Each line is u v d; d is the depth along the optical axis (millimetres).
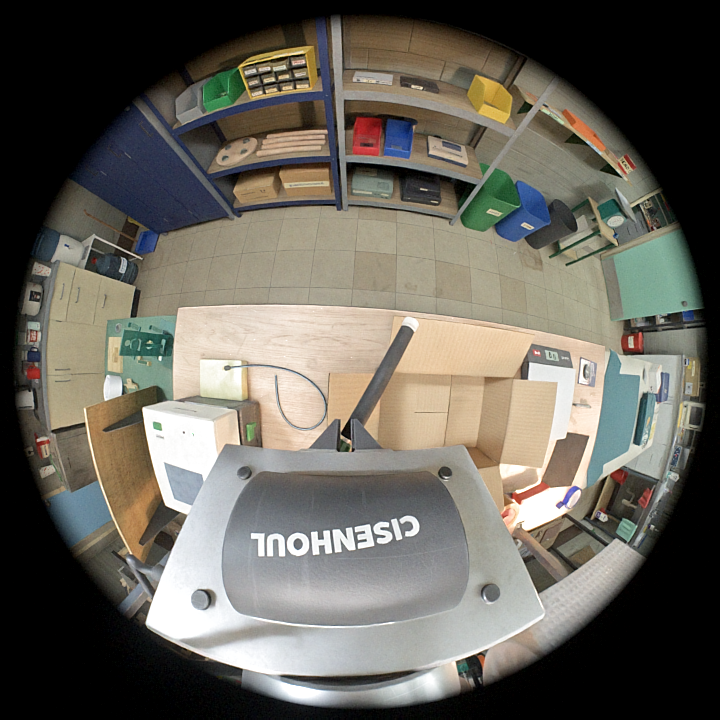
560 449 424
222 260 1246
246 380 391
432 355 283
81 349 660
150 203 756
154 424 227
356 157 788
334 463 75
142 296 1214
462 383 404
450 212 1181
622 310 1190
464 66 294
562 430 386
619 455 529
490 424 365
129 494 240
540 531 1179
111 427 226
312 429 401
